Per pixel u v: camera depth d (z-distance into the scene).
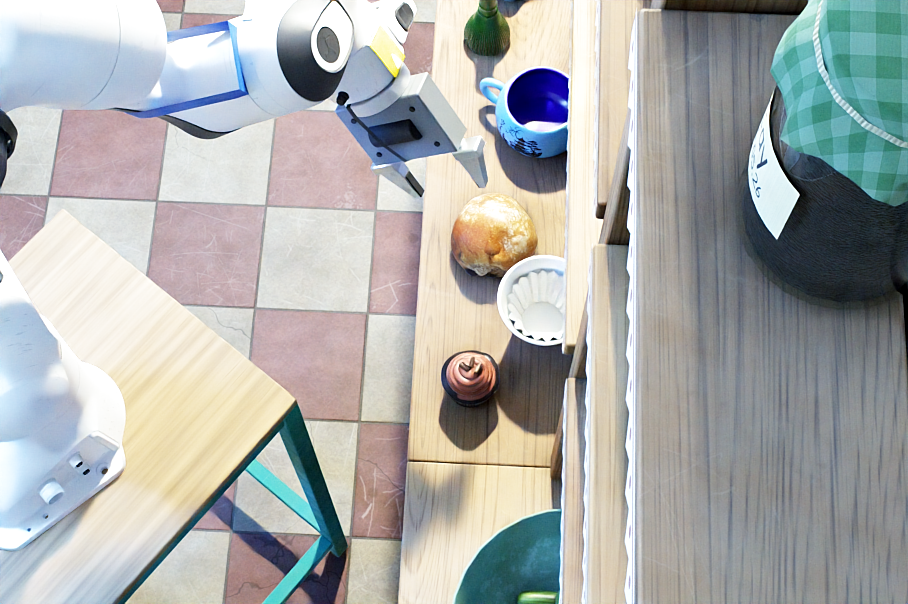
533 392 1.627
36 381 1.229
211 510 2.397
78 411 1.486
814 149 0.539
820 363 0.645
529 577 1.539
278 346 2.501
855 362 0.645
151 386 1.616
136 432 1.597
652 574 0.611
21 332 1.240
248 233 2.579
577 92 1.356
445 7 1.812
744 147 0.685
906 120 0.500
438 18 1.806
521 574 1.535
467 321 1.659
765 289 0.658
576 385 1.252
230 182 2.616
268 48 1.238
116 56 1.043
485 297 1.669
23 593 1.533
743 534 0.617
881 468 0.627
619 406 0.941
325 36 1.259
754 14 0.711
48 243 1.680
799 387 0.641
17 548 1.545
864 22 0.510
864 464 0.628
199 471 1.580
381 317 2.519
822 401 0.639
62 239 1.682
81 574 1.540
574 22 1.385
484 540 1.567
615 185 0.923
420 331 1.655
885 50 0.506
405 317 2.518
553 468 1.548
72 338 1.637
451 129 1.419
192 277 2.549
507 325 1.575
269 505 2.399
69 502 1.559
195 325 1.642
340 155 2.635
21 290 1.285
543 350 1.645
